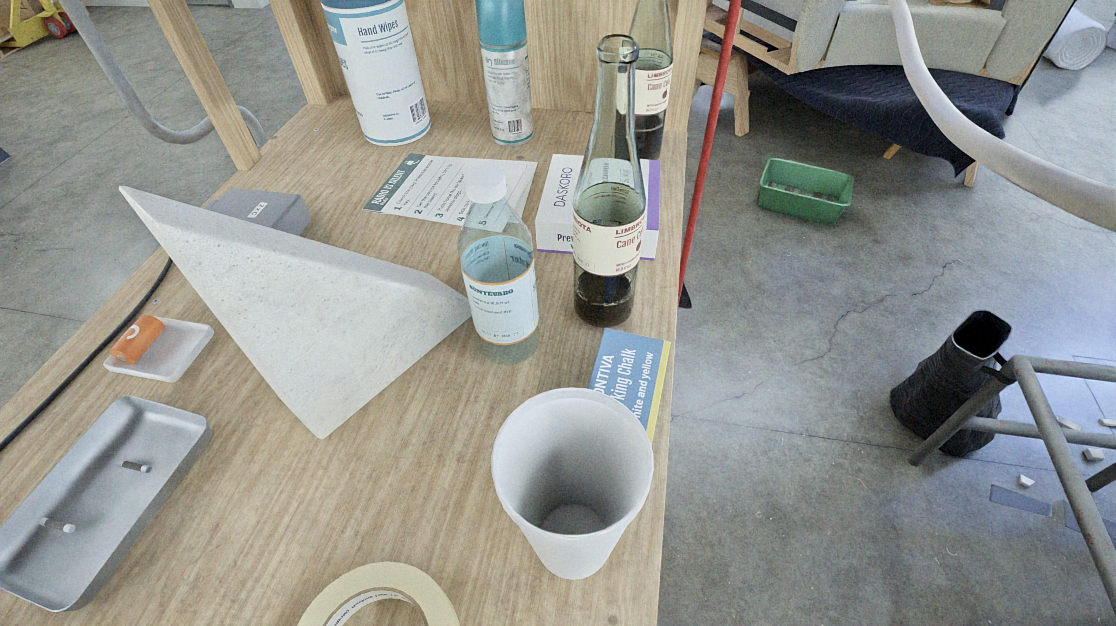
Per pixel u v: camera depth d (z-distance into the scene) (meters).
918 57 0.223
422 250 0.647
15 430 0.483
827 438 1.825
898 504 1.663
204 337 0.550
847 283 2.319
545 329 0.559
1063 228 2.540
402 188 0.731
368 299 0.440
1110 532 1.574
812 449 1.799
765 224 2.599
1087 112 3.301
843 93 2.667
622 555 0.406
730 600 1.495
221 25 4.616
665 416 0.487
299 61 0.854
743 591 1.509
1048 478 1.701
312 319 0.402
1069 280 2.303
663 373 0.457
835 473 1.739
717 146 3.079
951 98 2.411
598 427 0.351
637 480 0.324
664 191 0.717
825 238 2.521
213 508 0.436
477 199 0.395
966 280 2.316
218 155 3.149
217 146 3.220
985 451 1.774
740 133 3.132
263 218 0.630
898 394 1.830
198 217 0.335
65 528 0.416
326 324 0.415
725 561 1.566
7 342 2.197
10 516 0.411
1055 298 2.233
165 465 0.462
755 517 1.651
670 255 0.631
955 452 1.718
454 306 0.541
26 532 0.420
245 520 0.429
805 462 1.768
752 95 3.489
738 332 2.149
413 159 0.779
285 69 3.939
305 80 0.879
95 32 0.571
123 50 4.323
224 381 0.523
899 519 1.632
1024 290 2.268
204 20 4.721
